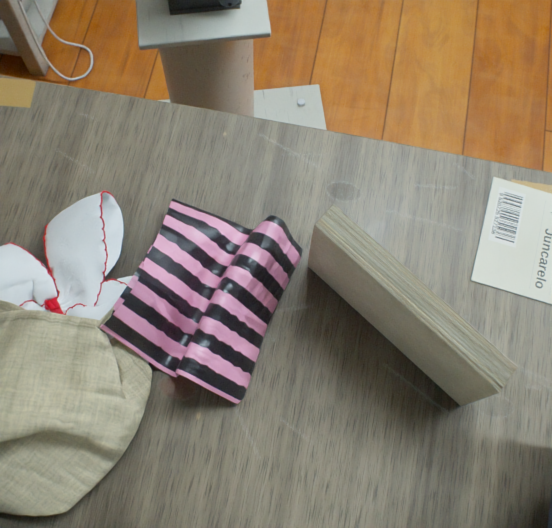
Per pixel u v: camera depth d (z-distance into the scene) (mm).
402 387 580
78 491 540
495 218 625
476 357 480
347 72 1692
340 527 546
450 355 495
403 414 573
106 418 539
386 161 644
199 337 534
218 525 546
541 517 548
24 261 584
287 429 569
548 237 619
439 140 1636
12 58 1705
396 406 575
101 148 647
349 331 595
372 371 584
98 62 1701
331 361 587
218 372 547
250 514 549
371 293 526
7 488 538
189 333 590
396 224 624
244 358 565
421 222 625
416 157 645
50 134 652
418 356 555
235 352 556
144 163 643
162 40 906
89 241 576
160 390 579
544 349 590
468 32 1731
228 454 563
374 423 571
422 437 567
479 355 481
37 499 536
